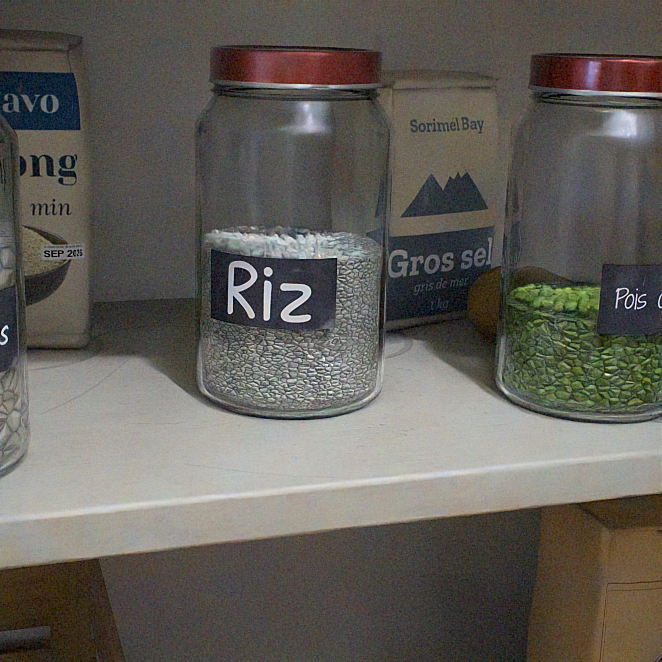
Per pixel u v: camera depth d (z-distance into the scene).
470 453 0.560
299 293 0.576
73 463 0.534
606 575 0.723
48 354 0.700
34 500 0.493
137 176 0.820
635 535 0.721
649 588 0.728
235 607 0.933
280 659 0.958
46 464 0.532
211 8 0.807
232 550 0.919
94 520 0.488
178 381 0.656
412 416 0.610
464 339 0.759
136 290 0.841
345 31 0.841
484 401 0.637
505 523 0.994
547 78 0.587
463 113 0.764
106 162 0.811
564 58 0.576
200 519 0.503
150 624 0.913
